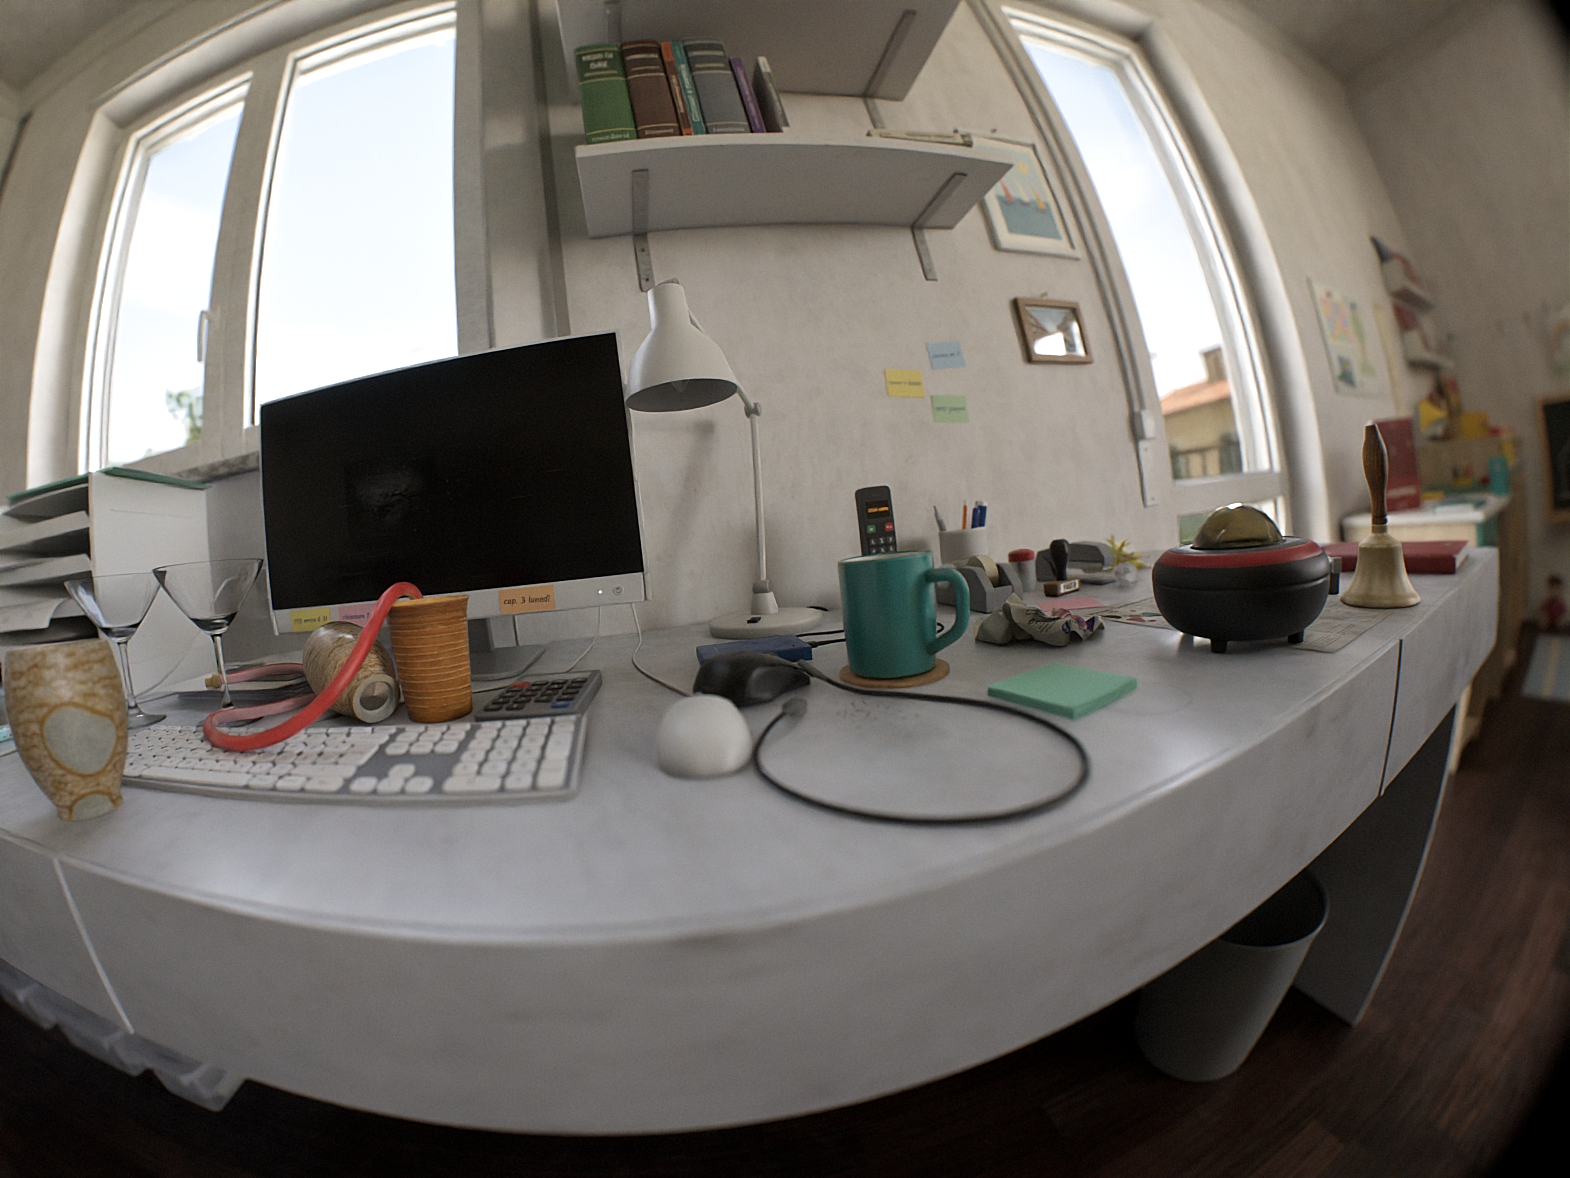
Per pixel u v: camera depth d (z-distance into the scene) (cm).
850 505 82.3
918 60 69.7
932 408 81.7
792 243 83.0
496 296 85.4
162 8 90.7
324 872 19.5
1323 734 13.2
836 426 82.5
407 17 100.9
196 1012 16.0
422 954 15.4
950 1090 47.4
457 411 65.4
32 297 92.8
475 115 97.4
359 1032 15.5
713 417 83.5
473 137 97.4
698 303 83.7
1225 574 22.5
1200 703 19.2
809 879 16.8
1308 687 14.8
